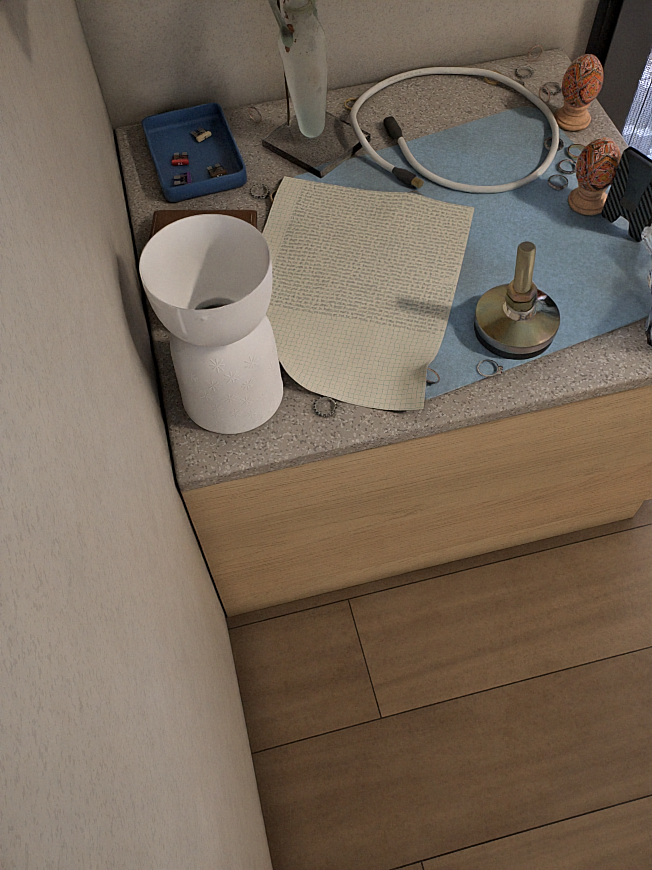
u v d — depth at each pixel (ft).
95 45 2.905
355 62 3.214
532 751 3.026
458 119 3.156
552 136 3.030
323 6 2.994
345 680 3.178
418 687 3.158
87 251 1.569
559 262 2.726
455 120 3.153
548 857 2.842
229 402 2.271
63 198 1.412
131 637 1.111
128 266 2.443
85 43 2.801
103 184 2.240
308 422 2.420
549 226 2.818
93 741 0.789
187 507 2.477
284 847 2.874
